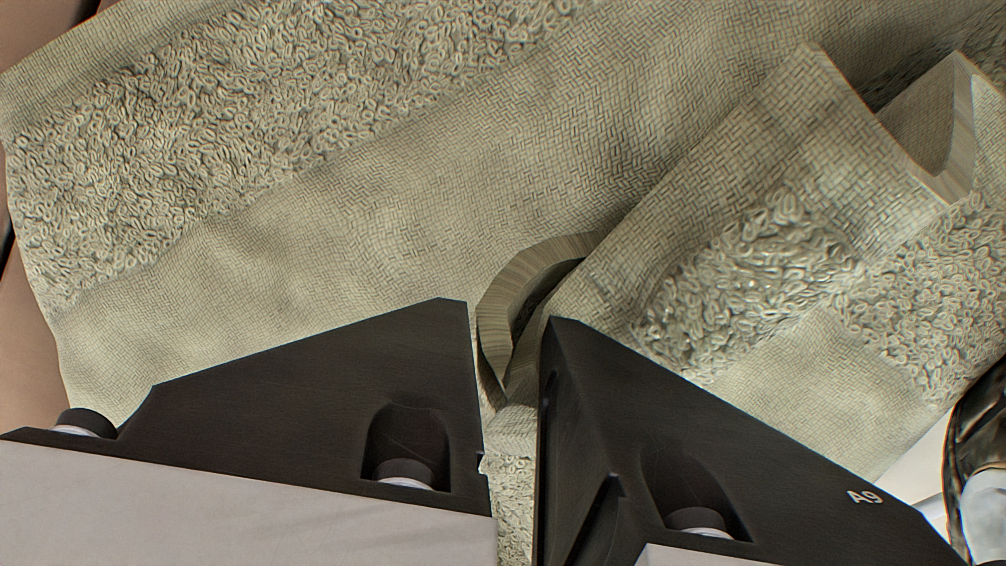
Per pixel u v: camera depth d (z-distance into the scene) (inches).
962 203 5.42
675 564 2.71
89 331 6.85
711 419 3.92
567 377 4.26
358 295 6.20
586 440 3.71
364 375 3.81
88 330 6.84
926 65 5.18
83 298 6.71
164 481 2.74
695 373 4.93
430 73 5.42
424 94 5.46
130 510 2.67
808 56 3.77
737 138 4.10
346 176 5.79
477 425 3.51
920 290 5.76
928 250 5.63
